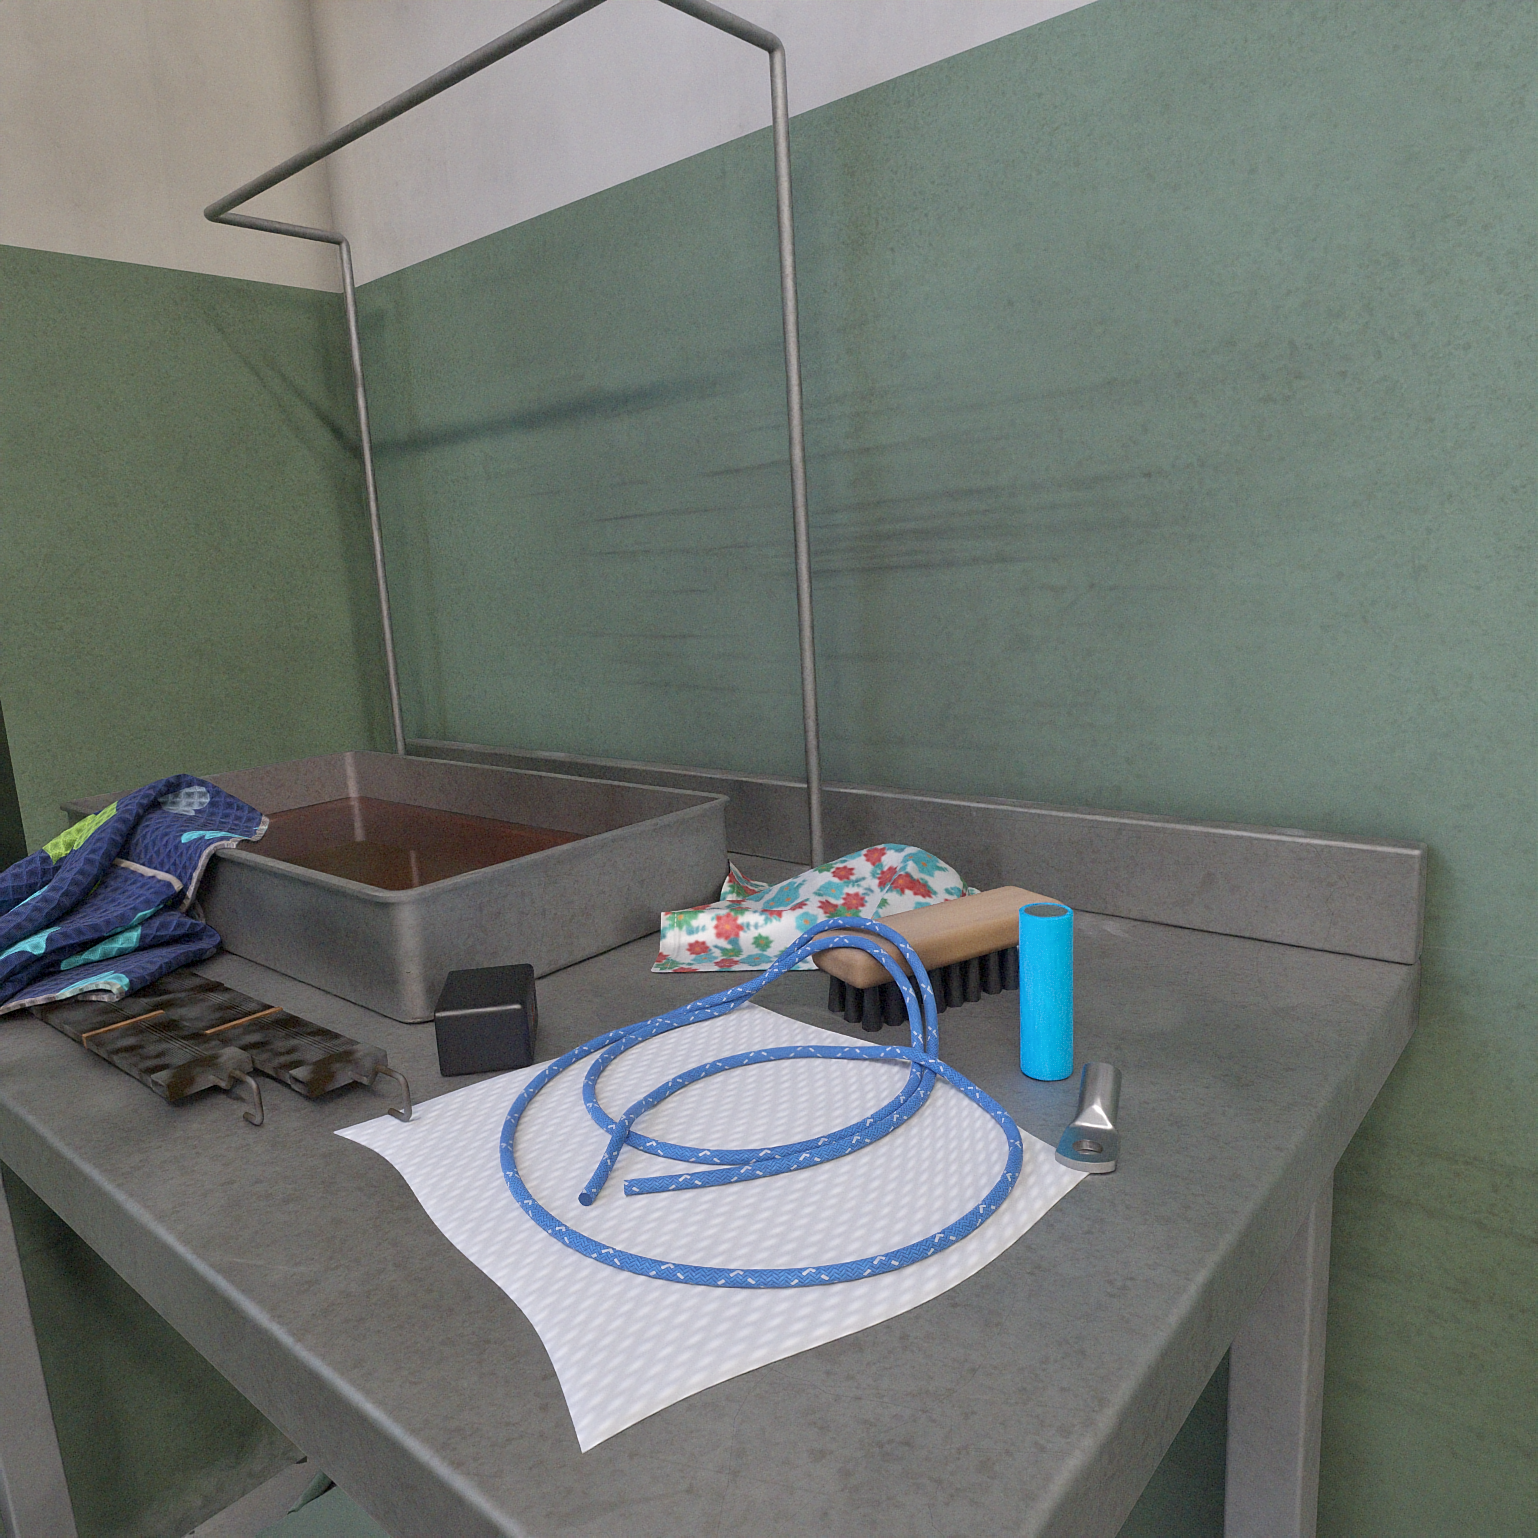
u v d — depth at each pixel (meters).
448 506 1.032
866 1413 0.284
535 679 0.992
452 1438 0.283
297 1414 0.326
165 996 0.581
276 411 1.048
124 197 0.935
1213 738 0.614
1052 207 0.620
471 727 1.069
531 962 0.595
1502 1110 0.552
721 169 0.763
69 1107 0.481
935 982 0.527
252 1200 0.400
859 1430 0.278
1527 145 0.480
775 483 0.780
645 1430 0.282
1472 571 0.521
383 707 1.157
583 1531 0.253
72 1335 0.968
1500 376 0.501
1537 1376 0.561
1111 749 0.653
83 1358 0.976
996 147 0.635
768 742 0.826
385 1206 0.391
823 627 0.775
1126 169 0.591
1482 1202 0.564
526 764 0.989
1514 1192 0.554
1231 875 0.600
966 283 0.662
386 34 0.974
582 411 0.894
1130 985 0.548
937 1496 0.257
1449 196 0.501
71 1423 0.972
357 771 1.000
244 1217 0.389
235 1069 0.460
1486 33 0.482
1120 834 0.638
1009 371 0.654
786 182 0.669
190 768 1.012
